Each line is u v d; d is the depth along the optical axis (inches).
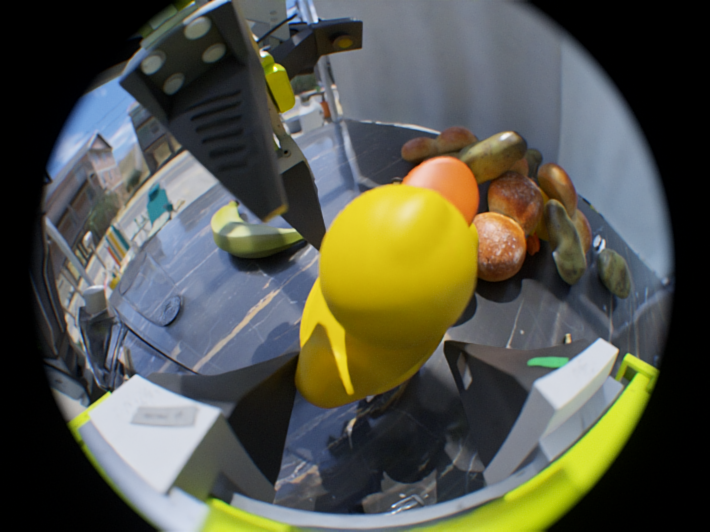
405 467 4.69
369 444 5.43
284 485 4.53
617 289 4.42
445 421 5.42
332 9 10.69
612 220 7.51
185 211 19.23
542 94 7.29
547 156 11.57
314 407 6.48
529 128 11.55
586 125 5.27
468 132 10.90
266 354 7.98
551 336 5.93
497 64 8.28
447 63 12.13
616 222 6.99
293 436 5.85
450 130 11.17
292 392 2.98
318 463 5.15
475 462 4.12
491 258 7.05
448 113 16.90
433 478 4.17
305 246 11.35
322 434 5.84
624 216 5.59
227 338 8.68
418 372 6.67
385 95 20.57
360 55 17.14
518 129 12.52
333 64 21.03
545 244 8.61
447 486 3.79
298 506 3.87
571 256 5.75
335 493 4.30
